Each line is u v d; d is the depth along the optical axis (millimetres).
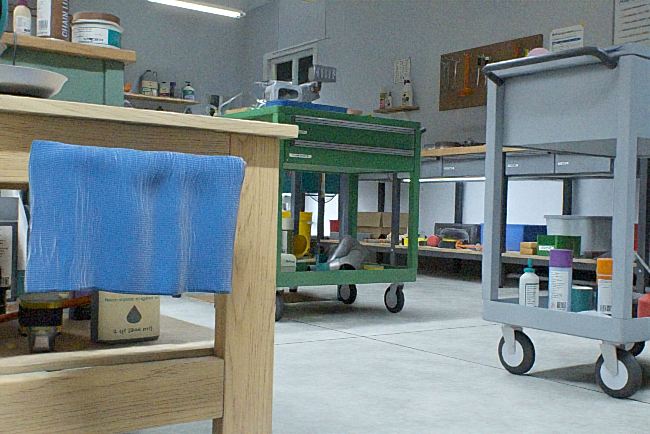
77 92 1712
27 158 1001
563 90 2055
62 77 1037
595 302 2555
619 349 1936
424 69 6531
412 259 3452
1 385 990
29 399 1010
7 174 987
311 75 3978
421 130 3518
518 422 1689
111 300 1205
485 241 2230
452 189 6246
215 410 1171
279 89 4000
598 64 1969
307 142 3072
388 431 1592
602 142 2122
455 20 6246
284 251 3786
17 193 4672
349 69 7377
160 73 8439
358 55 7267
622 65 1880
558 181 5411
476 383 2072
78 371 1064
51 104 997
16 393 1001
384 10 6969
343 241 3564
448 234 5368
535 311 2081
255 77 8799
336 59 7546
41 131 1011
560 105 2062
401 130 3360
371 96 7102
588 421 1713
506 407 1820
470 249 5287
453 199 6235
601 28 5149
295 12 8149
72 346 1186
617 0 5042
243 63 9026
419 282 5123
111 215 988
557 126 2068
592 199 5186
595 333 1930
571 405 1856
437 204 6383
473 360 2402
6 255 1685
